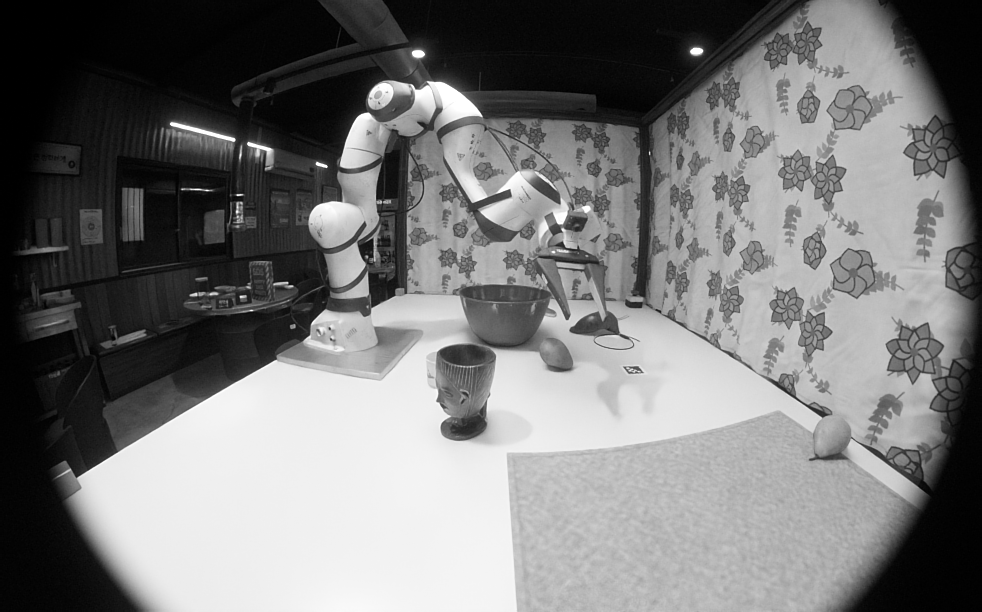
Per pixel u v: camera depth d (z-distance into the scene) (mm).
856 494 160
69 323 731
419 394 569
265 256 3401
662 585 166
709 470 311
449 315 1169
